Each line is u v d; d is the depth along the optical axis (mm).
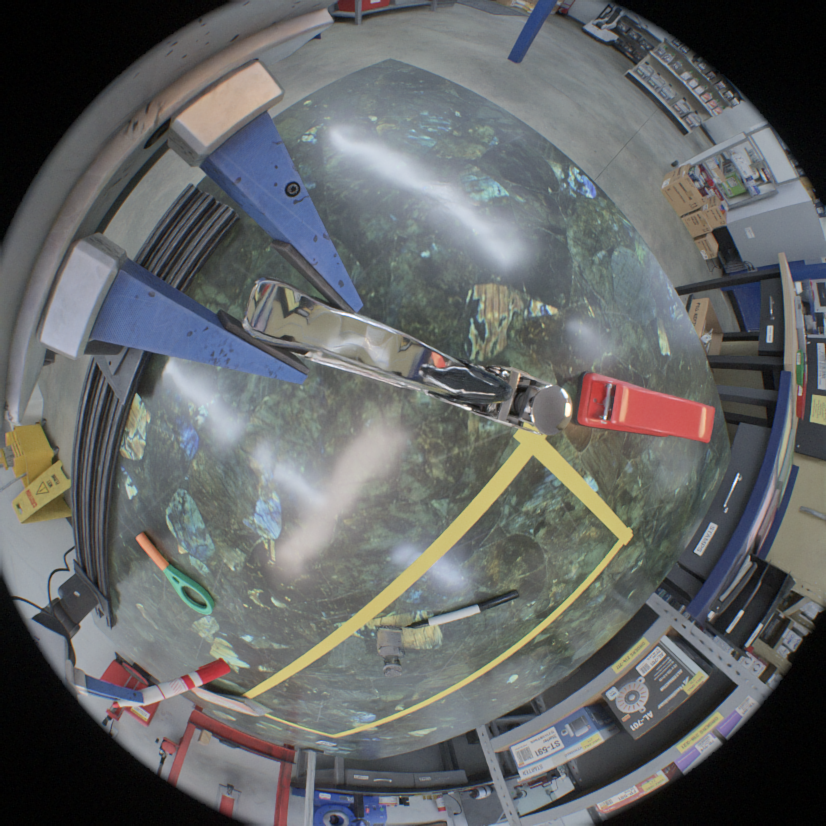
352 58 658
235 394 217
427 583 270
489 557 275
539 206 231
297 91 684
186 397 209
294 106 169
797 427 323
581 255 244
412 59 713
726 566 256
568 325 252
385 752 375
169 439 210
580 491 281
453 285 232
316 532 245
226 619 244
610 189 1003
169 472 214
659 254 1099
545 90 842
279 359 67
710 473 345
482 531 268
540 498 273
